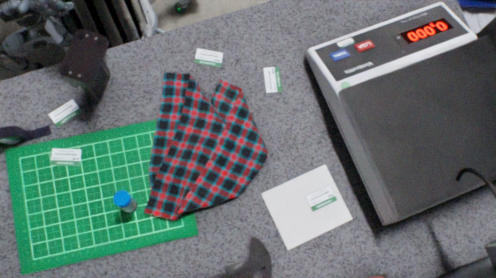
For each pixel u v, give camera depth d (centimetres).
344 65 96.2
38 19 134.3
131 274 91.6
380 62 95.9
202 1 201.5
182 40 102.7
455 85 92.3
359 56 97.2
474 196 99.7
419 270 95.6
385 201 89.6
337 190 97.8
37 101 97.6
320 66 96.9
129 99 99.0
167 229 93.6
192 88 98.5
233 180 94.8
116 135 96.9
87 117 97.6
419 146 89.1
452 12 102.4
